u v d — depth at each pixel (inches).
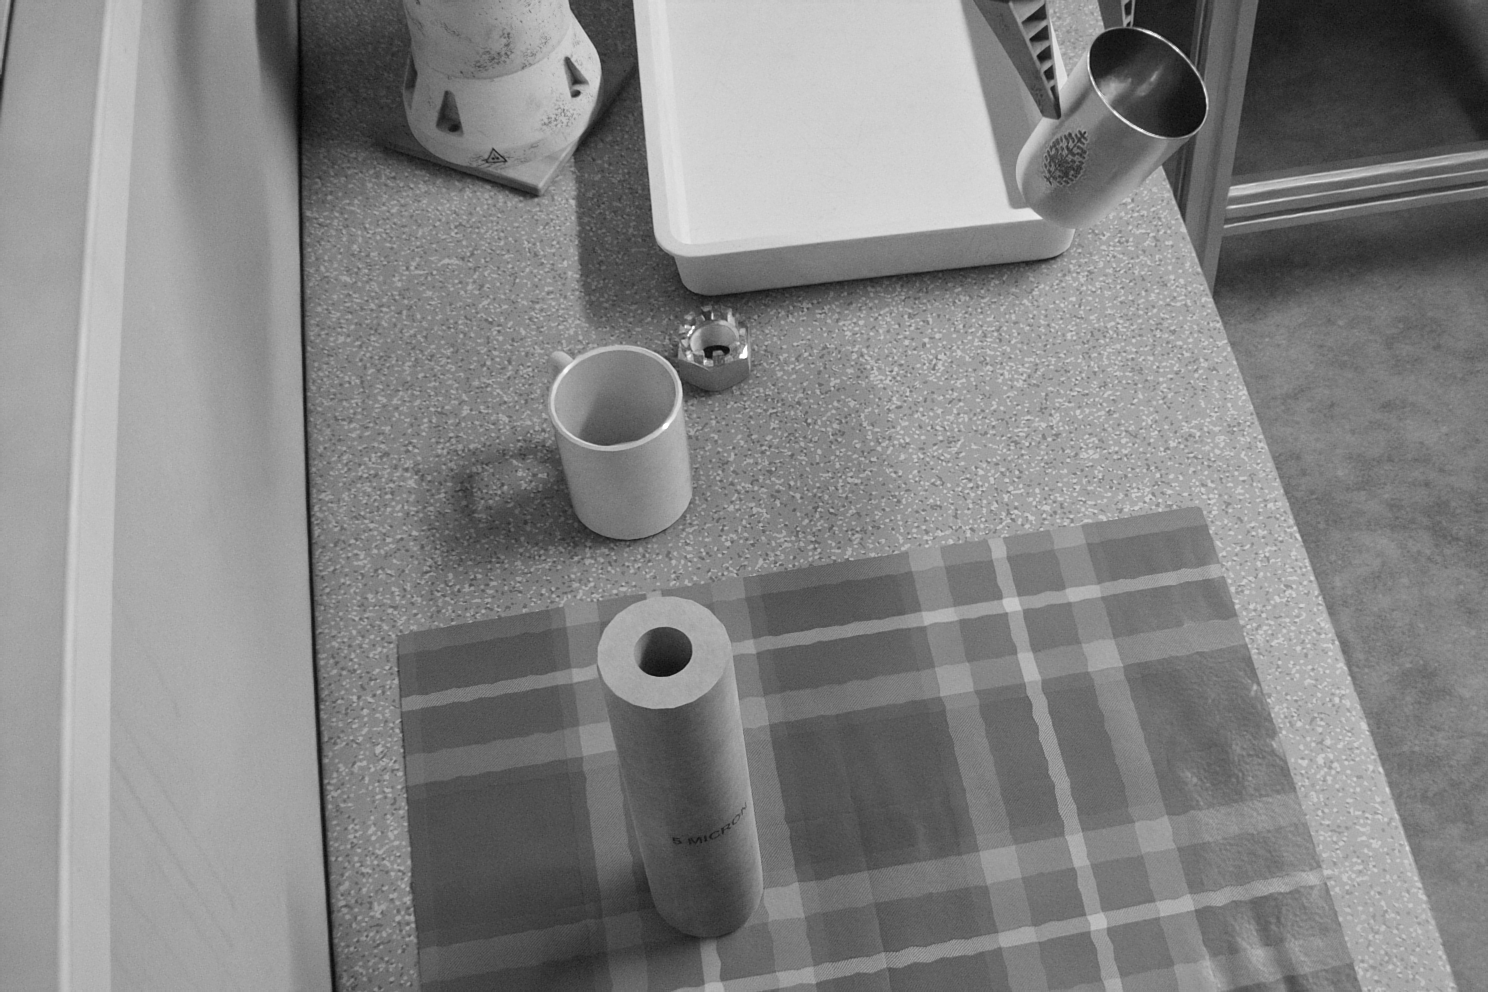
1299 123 111.23
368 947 46.48
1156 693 49.91
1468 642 92.83
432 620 51.36
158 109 42.03
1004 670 50.31
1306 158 109.74
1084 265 57.55
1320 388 100.99
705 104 61.15
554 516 53.06
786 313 56.70
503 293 57.29
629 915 46.86
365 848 47.88
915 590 51.63
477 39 56.26
